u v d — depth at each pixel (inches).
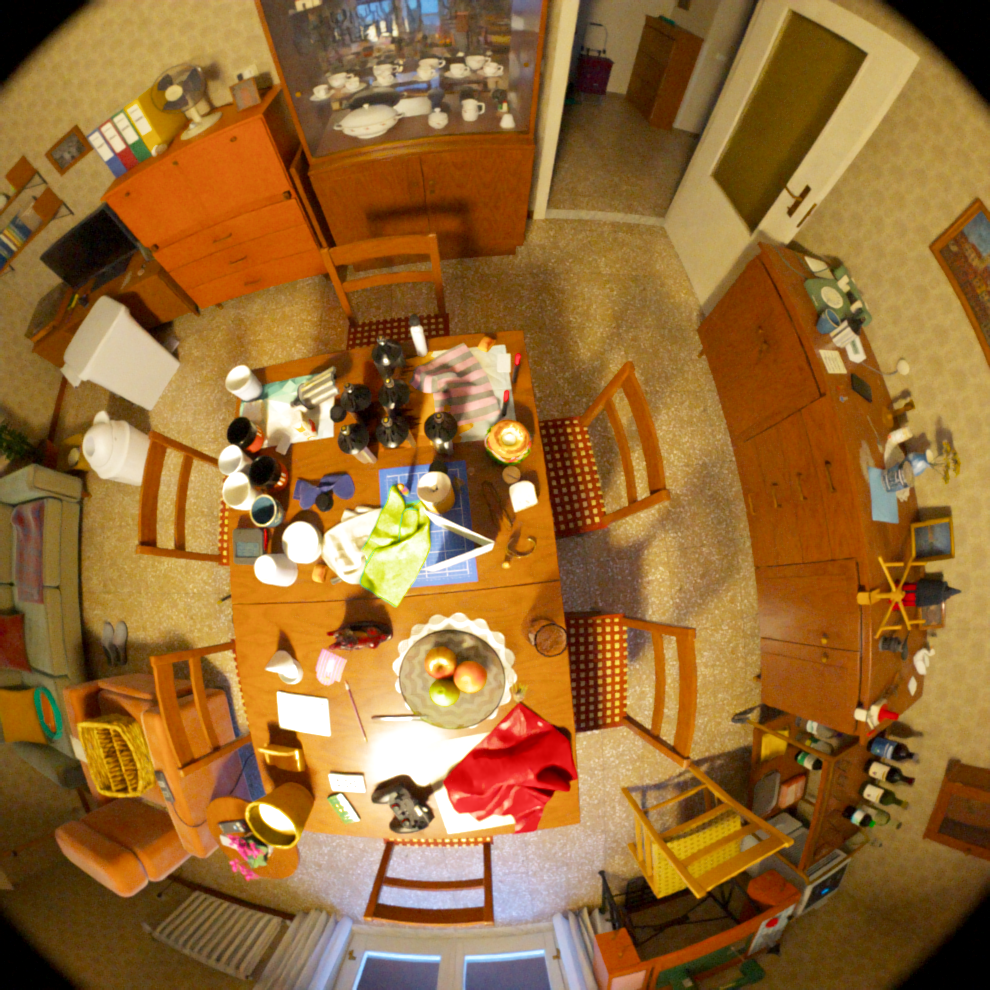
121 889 17.04
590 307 78.01
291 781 32.79
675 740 33.83
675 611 66.29
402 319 56.55
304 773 33.09
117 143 25.29
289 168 46.89
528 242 81.61
